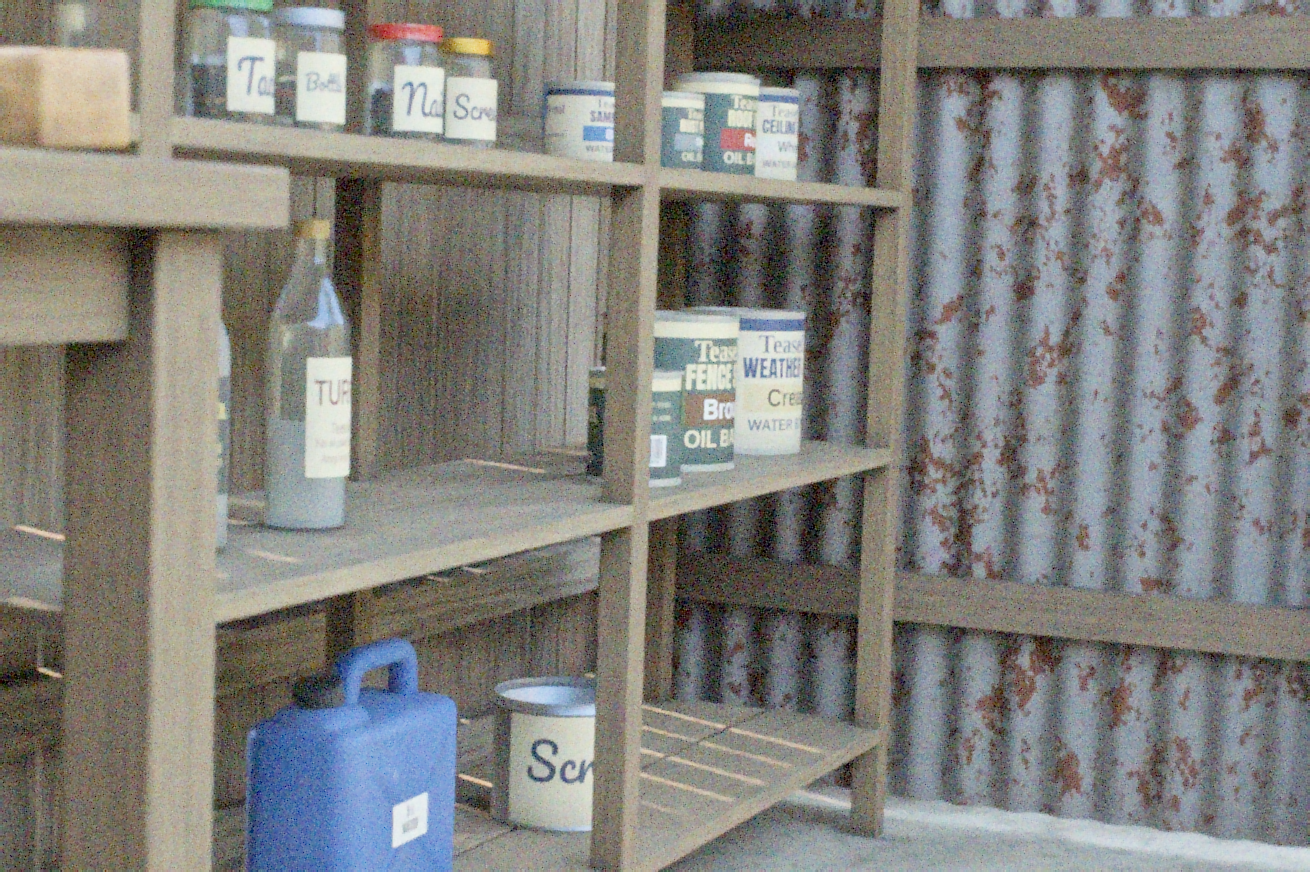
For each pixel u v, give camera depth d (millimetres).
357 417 2634
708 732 3283
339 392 2192
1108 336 3334
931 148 3409
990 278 3385
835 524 3509
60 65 1314
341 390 2194
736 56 3475
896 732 3500
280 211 1498
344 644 2661
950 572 3451
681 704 3474
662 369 2768
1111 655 3355
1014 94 3364
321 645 3002
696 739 3234
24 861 2556
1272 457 3254
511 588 3483
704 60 3496
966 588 3388
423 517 2334
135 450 1448
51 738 2510
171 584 1467
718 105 2984
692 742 3216
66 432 1468
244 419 2891
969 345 3410
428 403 3312
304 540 2132
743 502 3568
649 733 3263
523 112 3520
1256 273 3233
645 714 3392
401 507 2412
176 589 1472
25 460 2513
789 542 3543
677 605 3616
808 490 3532
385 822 2273
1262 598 3273
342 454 2202
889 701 3503
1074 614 3327
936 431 3436
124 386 1448
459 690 3464
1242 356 3249
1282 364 3240
